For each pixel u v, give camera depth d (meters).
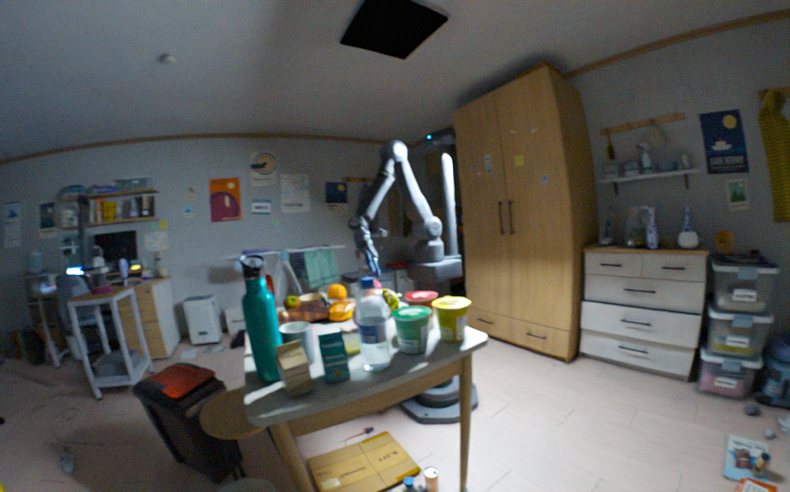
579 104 1.688
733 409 0.568
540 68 1.464
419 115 2.754
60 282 1.043
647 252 1.172
